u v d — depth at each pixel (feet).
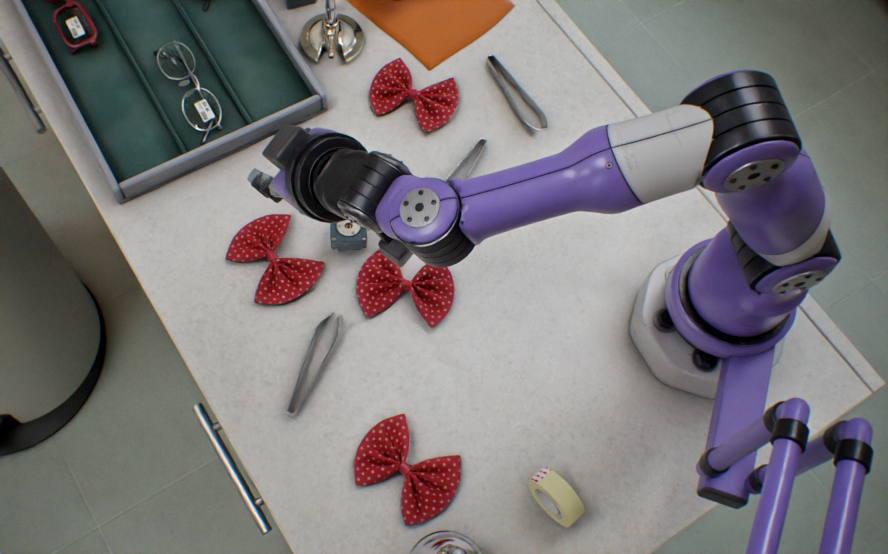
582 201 1.894
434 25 3.641
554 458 2.946
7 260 4.436
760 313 2.617
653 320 2.994
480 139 3.391
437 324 3.118
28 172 6.471
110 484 5.604
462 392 3.022
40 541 5.446
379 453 2.886
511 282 3.197
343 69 3.537
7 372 5.008
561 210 1.914
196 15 3.584
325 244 3.222
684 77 7.099
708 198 3.378
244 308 3.107
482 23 3.657
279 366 3.028
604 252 3.263
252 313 3.101
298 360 3.040
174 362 5.945
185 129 3.365
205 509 5.570
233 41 3.541
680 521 2.882
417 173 3.360
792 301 2.621
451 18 3.660
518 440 2.964
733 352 2.787
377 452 2.889
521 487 2.902
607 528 2.862
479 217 1.908
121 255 6.241
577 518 2.770
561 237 3.280
